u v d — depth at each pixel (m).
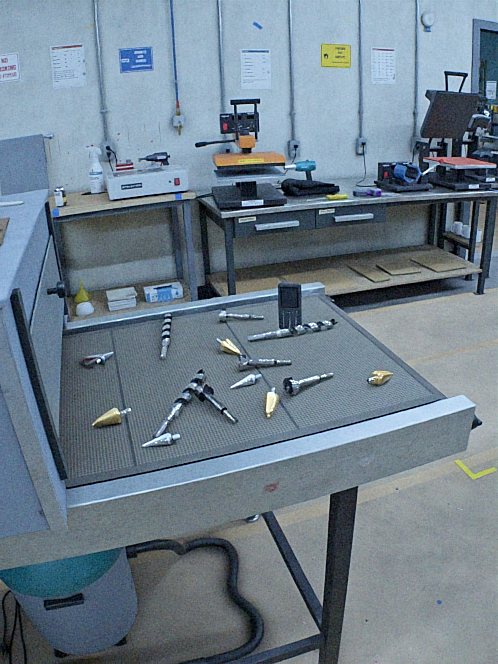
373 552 1.670
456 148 3.834
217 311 1.413
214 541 1.707
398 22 3.401
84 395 1.040
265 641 1.376
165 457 0.857
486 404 2.438
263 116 3.408
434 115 3.351
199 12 2.973
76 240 3.340
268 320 1.348
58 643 1.229
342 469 0.883
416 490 1.934
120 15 2.828
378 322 3.346
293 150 3.534
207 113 3.278
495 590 1.472
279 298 1.256
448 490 1.919
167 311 1.396
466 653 1.283
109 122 3.095
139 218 3.426
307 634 1.393
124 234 3.436
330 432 0.887
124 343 1.254
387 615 1.434
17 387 0.577
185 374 1.109
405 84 3.630
